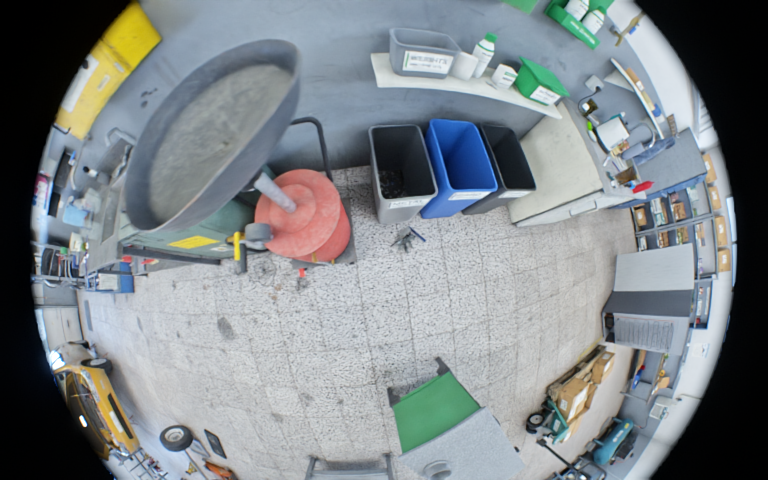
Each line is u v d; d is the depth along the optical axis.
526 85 0.473
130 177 0.145
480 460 0.543
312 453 1.046
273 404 1.101
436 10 0.304
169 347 1.042
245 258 0.476
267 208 0.681
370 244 1.314
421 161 0.963
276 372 1.147
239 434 0.995
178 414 0.898
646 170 0.729
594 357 1.199
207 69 0.191
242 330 1.167
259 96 0.255
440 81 0.490
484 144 0.909
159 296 1.100
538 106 0.529
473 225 1.384
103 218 0.318
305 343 1.198
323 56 0.474
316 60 0.485
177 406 0.922
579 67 0.342
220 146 0.274
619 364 1.349
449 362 1.246
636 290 1.026
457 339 1.271
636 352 1.418
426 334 1.263
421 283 1.305
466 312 1.300
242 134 0.261
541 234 1.431
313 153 1.108
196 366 1.063
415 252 1.328
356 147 1.135
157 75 0.188
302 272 1.166
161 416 0.811
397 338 1.247
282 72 0.243
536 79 0.412
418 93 0.734
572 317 1.363
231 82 0.243
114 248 0.322
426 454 0.546
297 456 1.023
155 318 1.059
